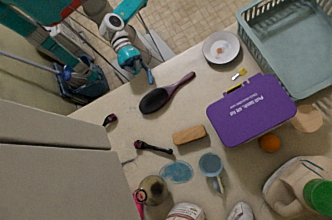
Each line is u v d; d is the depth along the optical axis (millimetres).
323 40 655
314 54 653
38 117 99
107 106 800
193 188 663
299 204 416
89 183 109
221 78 713
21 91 1299
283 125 637
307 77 645
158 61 1550
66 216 85
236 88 587
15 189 71
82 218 93
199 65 742
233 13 1740
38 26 993
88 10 1017
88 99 1918
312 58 652
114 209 118
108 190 121
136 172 720
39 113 101
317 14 675
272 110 535
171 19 1874
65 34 1581
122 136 760
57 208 83
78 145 118
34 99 1371
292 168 483
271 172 619
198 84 729
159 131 729
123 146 751
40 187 81
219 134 555
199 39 1768
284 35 688
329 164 428
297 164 480
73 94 1722
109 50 1971
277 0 673
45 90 1519
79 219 91
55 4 829
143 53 1459
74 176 101
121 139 758
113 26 702
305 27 676
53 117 109
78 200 96
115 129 772
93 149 135
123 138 757
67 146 111
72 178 99
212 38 731
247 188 626
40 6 778
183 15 1852
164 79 765
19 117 89
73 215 89
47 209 79
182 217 517
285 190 495
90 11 1022
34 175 81
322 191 358
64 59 1185
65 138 110
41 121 100
